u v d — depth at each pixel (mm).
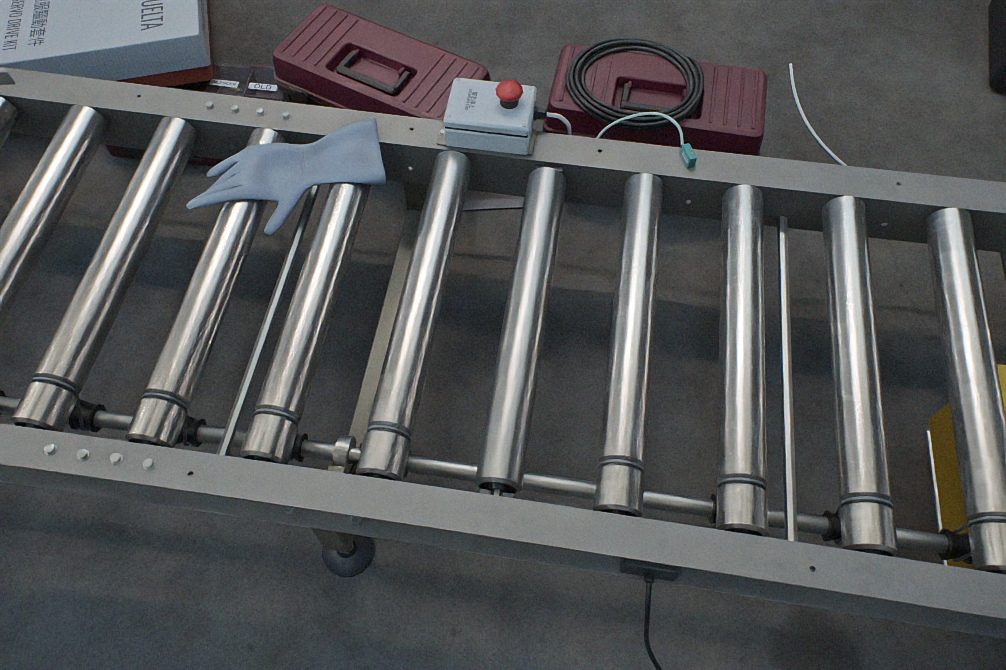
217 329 1108
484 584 1199
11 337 1410
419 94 1429
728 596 1191
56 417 1028
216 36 1794
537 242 1144
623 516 955
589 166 1228
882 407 1026
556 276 1475
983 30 1801
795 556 932
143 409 1015
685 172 1222
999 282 1468
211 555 1221
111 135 1344
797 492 1271
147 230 1181
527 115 1199
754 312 1087
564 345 1403
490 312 1436
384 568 1211
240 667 1143
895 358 1390
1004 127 1657
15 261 1141
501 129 1192
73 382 1054
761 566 927
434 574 1206
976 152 1624
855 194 1200
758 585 1001
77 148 1245
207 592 1194
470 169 1243
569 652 1152
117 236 1149
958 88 1713
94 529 1241
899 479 1282
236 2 1851
